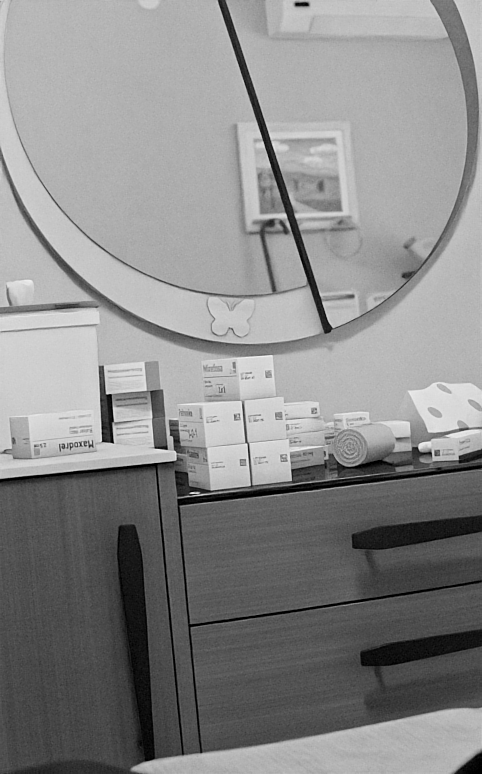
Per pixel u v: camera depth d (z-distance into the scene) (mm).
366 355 2400
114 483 1747
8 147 2190
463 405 2259
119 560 1709
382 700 1858
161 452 1761
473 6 2477
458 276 2458
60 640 1722
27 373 2016
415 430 2258
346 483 1868
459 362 2456
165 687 1764
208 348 2312
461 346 2458
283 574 1815
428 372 2437
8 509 1704
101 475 1741
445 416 2239
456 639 1852
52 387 2029
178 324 2275
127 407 2120
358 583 1848
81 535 1732
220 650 1787
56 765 792
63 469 1720
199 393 2307
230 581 1793
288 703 1816
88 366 2050
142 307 2256
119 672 1745
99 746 1735
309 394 2367
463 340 2459
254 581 1803
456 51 2441
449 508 1891
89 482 1737
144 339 2279
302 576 1823
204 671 1780
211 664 1783
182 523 1773
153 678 1759
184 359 2299
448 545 1890
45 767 798
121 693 1745
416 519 1876
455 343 2454
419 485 1877
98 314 2064
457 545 1895
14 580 1705
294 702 1818
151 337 2282
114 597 1745
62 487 1726
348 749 962
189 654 1774
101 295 2250
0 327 1998
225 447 1834
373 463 2027
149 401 2133
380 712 1857
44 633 1716
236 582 1795
